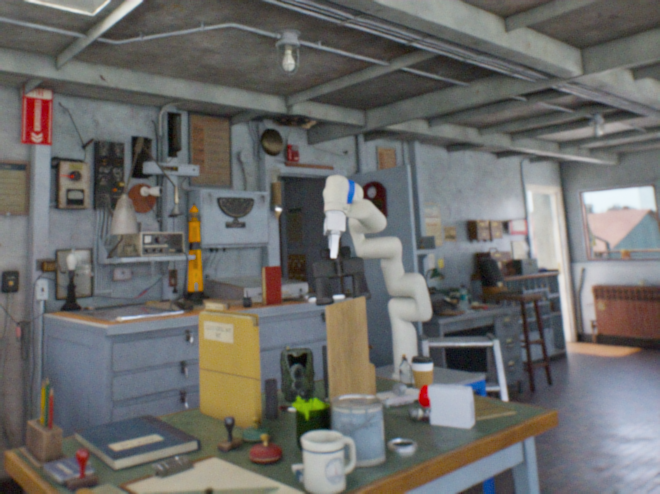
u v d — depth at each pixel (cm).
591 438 387.8
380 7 226.1
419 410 150.8
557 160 782.8
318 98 416.0
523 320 529.9
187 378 290.5
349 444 114.1
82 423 283.6
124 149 401.0
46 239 350.2
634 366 600.5
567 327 760.6
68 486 113.8
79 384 290.1
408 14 233.9
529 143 602.4
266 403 157.6
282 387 175.4
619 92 371.4
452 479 133.4
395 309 237.7
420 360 175.7
